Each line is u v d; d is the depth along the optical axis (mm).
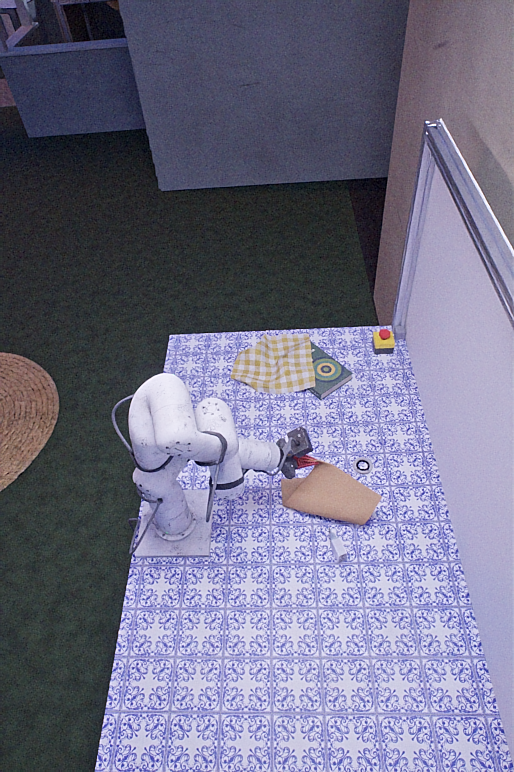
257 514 1526
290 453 1372
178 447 1023
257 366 1904
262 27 3573
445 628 1280
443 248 1441
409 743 1133
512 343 1023
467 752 1115
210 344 2015
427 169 1506
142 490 1287
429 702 1180
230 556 1447
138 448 1139
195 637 1313
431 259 1563
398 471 1583
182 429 1012
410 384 1805
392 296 2762
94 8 6874
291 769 1119
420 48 2035
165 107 3981
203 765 1135
